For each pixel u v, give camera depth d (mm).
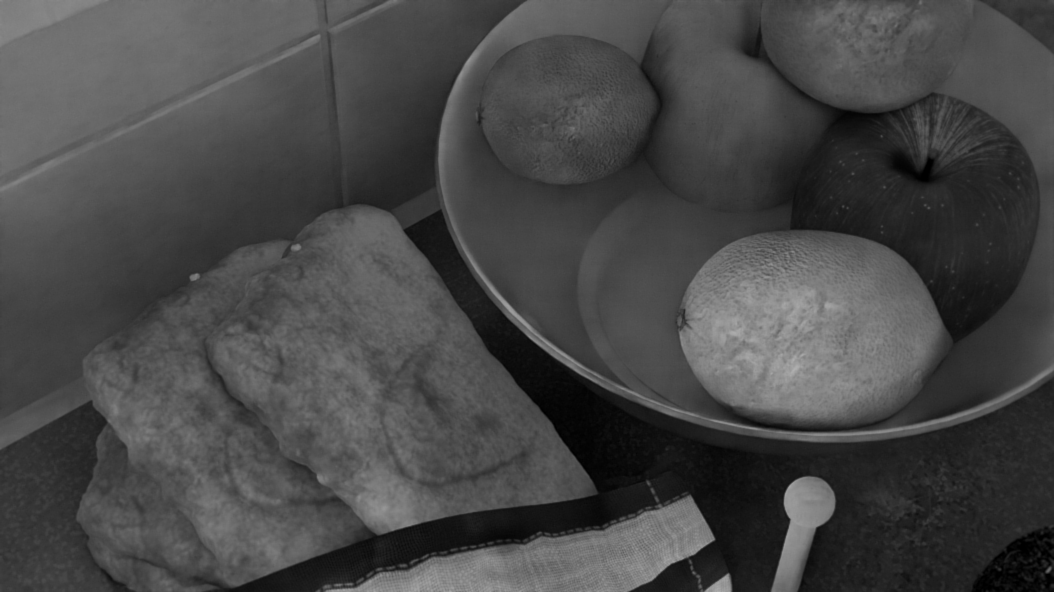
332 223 450
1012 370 465
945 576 485
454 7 523
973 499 503
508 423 444
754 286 420
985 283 463
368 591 402
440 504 415
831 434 420
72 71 436
